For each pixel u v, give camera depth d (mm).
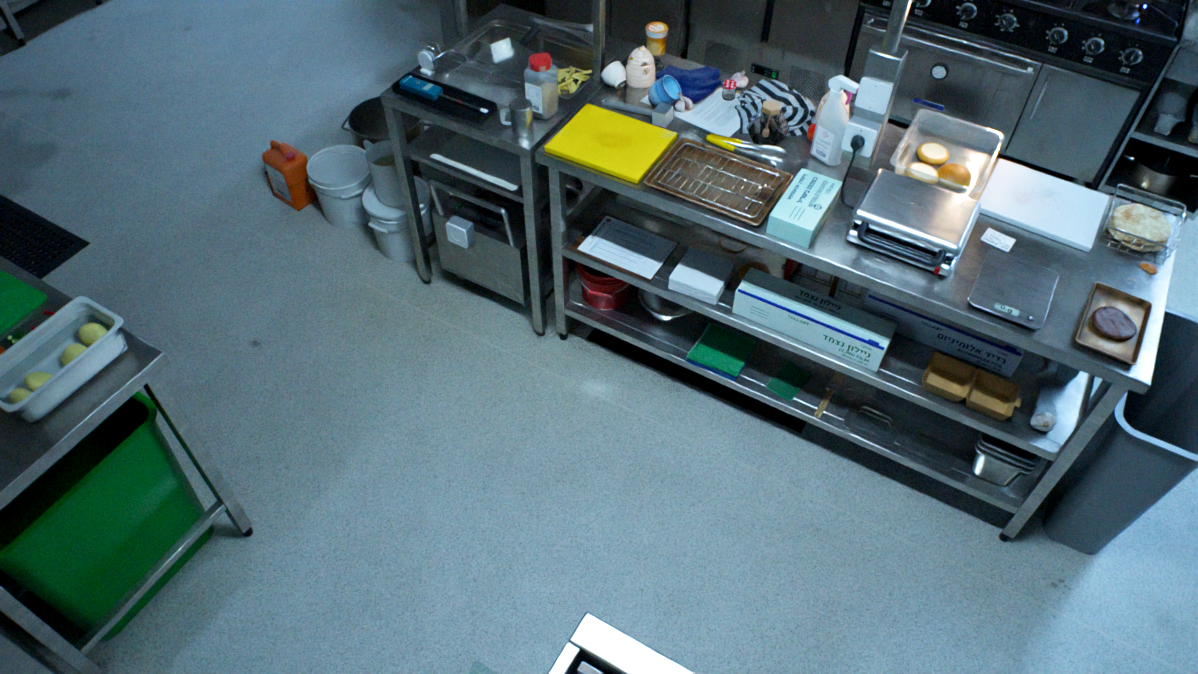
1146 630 2547
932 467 2699
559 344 3297
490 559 2710
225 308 3421
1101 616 2578
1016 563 2696
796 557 2714
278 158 3676
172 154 4085
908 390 2525
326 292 3479
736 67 4319
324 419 3065
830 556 2716
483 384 3170
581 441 3005
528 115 2631
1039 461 2477
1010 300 2187
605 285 3019
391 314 3400
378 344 3297
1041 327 2127
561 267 2997
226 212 3805
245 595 2627
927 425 2796
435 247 3653
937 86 3761
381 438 3012
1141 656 2495
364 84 4471
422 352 3271
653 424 3052
